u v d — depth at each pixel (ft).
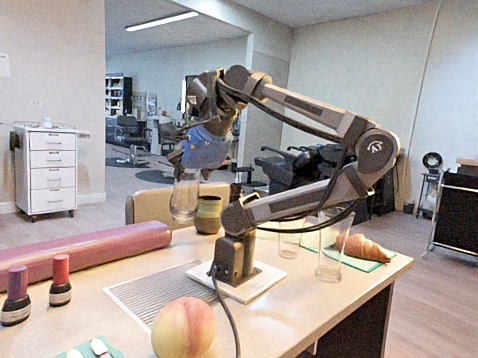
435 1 14.168
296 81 19.001
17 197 10.403
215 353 1.507
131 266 2.265
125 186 15.461
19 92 10.309
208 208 2.901
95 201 12.459
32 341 1.529
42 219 10.236
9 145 9.854
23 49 10.222
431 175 13.572
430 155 14.396
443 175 9.319
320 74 17.910
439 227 9.387
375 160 1.629
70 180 10.293
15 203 10.716
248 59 17.130
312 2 14.888
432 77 14.287
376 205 13.477
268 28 17.451
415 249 10.339
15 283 1.604
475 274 8.957
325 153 12.315
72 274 2.109
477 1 13.339
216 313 1.803
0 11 9.817
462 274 8.848
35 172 9.602
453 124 13.863
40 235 9.003
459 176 9.005
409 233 11.931
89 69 11.549
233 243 2.030
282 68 18.818
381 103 15.771
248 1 15.378
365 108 16.308
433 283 8.115
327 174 12.628
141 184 16.160
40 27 10.423
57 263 1.740
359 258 2.688
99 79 11.832
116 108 32.858
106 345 1.437
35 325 1.629
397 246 10.451
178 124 26.789
